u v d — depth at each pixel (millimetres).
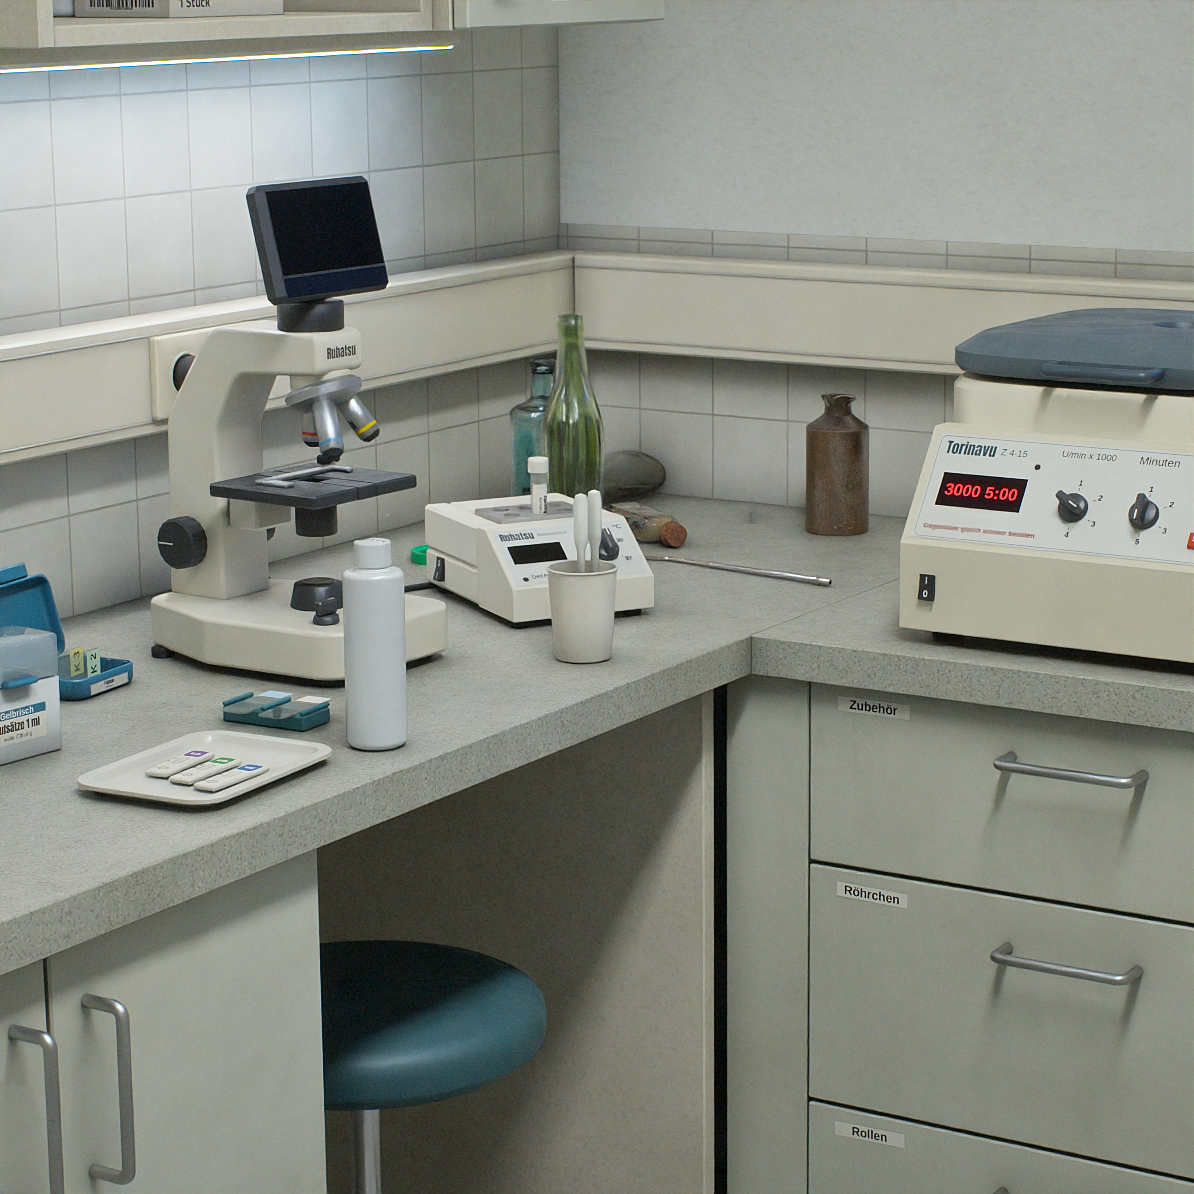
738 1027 3011
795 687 2906
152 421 2987
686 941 2975
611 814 2995
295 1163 2405
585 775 3004
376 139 3340
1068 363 2809
